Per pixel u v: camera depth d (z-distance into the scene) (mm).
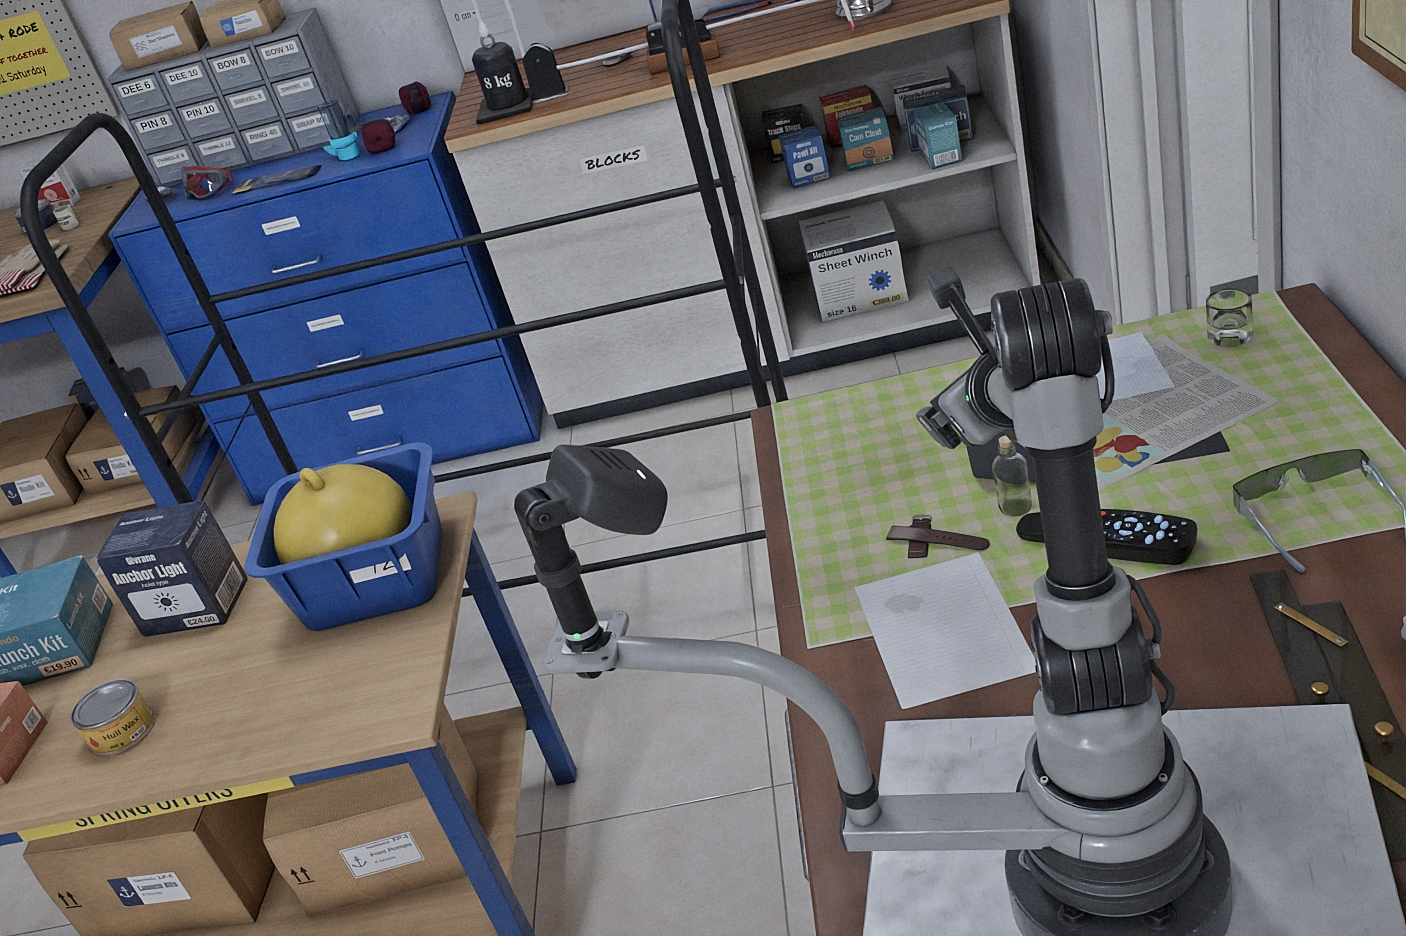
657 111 3320
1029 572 1566
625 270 3550
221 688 2128
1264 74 1918
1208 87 2881
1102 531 961
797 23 3379
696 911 2422
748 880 2449
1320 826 1184
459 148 3333
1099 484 1662
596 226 3479
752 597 3081
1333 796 1205
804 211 3970
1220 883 1110
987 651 1480
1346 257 1813
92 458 3734
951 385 1223
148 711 2089
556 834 2647
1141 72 2890
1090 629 971
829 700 1051
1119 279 3170
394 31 3679
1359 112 1671
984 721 1372
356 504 2115
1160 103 2940
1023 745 1335
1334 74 1719
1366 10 1537
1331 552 1478
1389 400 1661
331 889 2324
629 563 2942
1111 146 2990
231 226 3463
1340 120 1733
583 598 1075
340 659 2115
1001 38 3285
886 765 1356
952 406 1186
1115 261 3149
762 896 2414
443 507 2396
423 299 3594
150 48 3501
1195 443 1681
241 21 3470
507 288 3567
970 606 1543
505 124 3304
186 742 2041
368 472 2173
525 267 3536
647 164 3393
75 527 4092
